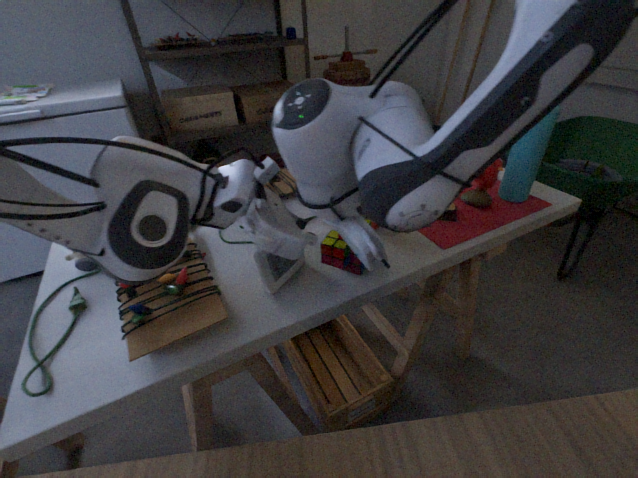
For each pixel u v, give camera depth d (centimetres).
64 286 64.7
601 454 41.7
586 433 43.7
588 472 40.2
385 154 32.2
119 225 37.4
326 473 41.2
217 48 178.7
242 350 52.4
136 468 42.5
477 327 142.4
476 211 81.0
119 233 37.3
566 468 40.6
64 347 52.8
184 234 41.8
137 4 187.8
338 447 43.5
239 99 207.8
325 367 129.7
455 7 277.2
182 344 52.4
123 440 110.6
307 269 65.9
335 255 60.4
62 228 43.6
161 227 39.3
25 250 170.7
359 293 60.0
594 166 174.1
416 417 112.9
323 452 43.1
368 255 48.0
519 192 81.2
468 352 127.7
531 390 119.0
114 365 49.8
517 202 83.3
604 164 178.9
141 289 59.3
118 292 59.3
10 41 172.2
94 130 158.3
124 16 187.9
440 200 31.6
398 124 33.2
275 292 61.0
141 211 38.3
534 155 75.5
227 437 110.0
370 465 41.7
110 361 50.4
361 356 120.5
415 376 125.1
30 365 50.3
